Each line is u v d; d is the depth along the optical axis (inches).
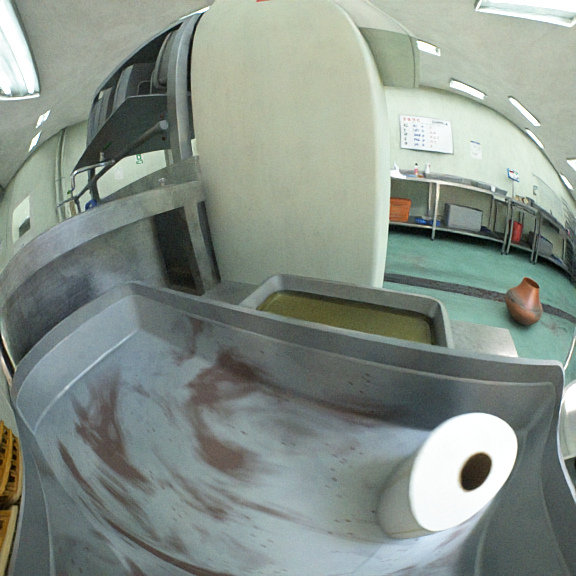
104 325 9.54
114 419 6.13
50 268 8.46
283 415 6.68
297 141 13.82
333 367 6.24
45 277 8.15
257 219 18.72
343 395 6.32
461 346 10.17
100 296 9.41
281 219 17.68
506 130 55.48
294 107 12.47
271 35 8.86
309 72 10.45
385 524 2.73
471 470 2.53
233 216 19.72
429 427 5.20
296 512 3.82
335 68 9.60
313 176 14.72
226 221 20.38
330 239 16.60
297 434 6.02
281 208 17.18
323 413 6.60
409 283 67.15
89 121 21.42
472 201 101.26
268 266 20.70
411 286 63.59
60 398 6.19
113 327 10.01
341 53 8.59
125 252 13.81
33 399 4.20
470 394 4.45
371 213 14.18
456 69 31.52
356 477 4.54
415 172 96.87
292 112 12.74
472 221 90.92
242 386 7.86
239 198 18.46
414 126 96.51
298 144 13.91
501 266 71.14
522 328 37.46
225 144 16.27
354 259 16.47
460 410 4.65
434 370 4.93
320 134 12.88
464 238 107.21
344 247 16.39
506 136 59.27
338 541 2.80
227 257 22.63
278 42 9.30
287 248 18.79
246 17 7.02
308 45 8.89
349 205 14.63
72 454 3.77
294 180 15.50
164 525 2.86
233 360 8.12
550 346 26.43
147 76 17.71
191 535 2.78
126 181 147.21
